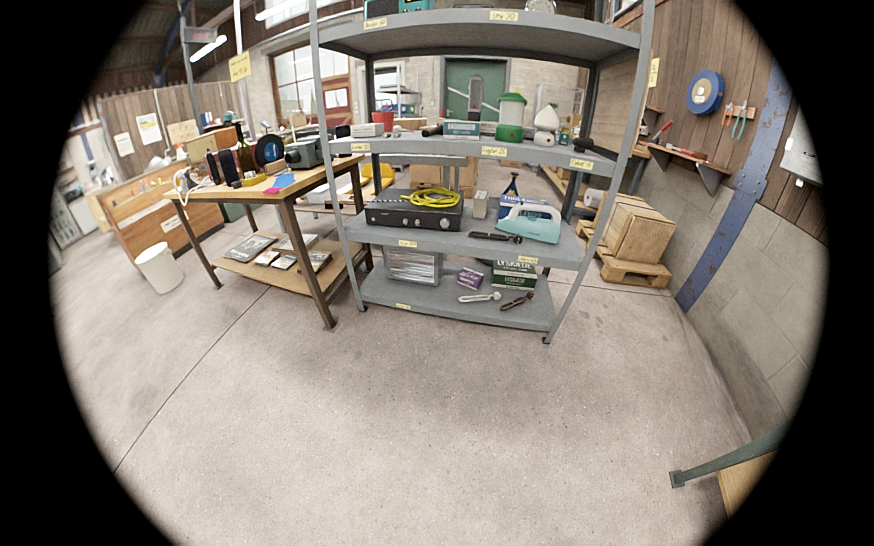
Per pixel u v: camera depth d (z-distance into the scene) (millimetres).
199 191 791
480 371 976
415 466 644
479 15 448
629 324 1150
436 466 646
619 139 610
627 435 654
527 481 585
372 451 678
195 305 1169
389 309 1285
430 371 976
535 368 976
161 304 1120
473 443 715
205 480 438
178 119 2177
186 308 1134
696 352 907
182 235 1651
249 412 716
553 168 3490
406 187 3113
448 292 1211
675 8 866
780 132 424
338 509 494
